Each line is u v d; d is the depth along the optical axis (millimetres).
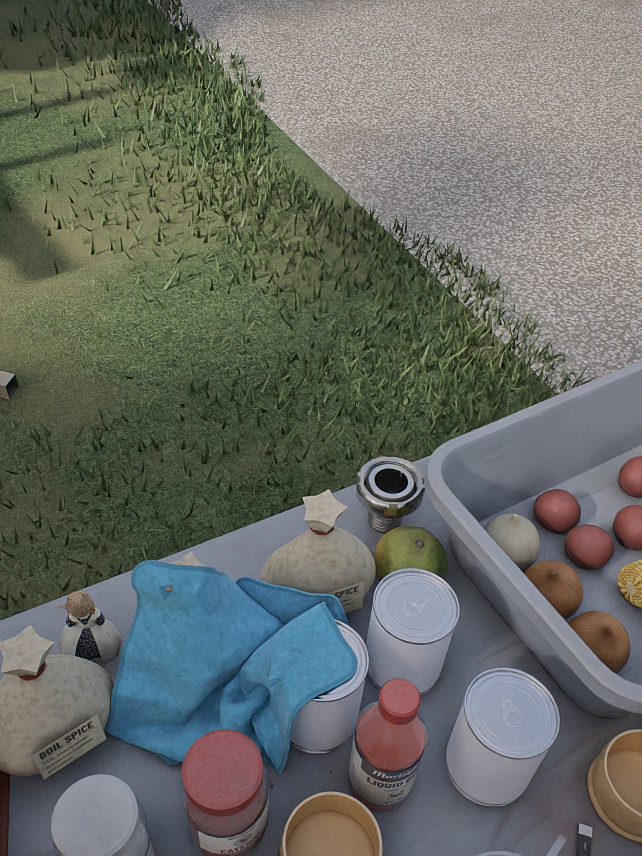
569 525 959
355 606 845
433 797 761
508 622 874
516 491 995
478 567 879
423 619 768
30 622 868
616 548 966
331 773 771
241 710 761
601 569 944
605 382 981
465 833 741
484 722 700
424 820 747
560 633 740
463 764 732
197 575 722
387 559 882
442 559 887
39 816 734
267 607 824
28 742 699
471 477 933
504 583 791
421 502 935
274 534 963
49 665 701
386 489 972
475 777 727
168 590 722
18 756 704
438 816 750
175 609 727
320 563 814
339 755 785
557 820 752
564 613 865
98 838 610
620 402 1011
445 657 862
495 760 690
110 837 610
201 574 724
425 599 783
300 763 778
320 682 714
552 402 952
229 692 780
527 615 774
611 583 931
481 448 914
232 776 646
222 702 772
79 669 731
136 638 756
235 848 683
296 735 766
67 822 616
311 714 725
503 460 948
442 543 965
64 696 706
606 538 922
